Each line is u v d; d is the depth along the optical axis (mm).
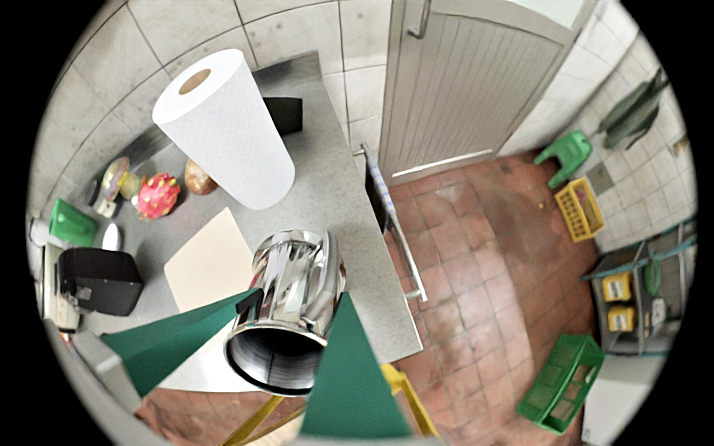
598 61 460
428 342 976
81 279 139
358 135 750
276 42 347
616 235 885
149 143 376
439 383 892
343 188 369
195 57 285
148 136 358
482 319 1002
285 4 270
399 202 1233
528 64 560
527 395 787
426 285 1076
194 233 343
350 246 336
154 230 345
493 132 1020
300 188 370
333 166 384
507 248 1130
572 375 769
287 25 318
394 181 1205
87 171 290
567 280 1038
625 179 728
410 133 853
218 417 770
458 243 1147
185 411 743
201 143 182
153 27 164
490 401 822
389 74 526
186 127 155
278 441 207
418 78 582
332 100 566
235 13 244
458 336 978
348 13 331
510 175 1298
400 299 309
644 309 434
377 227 346
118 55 151
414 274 412
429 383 898
